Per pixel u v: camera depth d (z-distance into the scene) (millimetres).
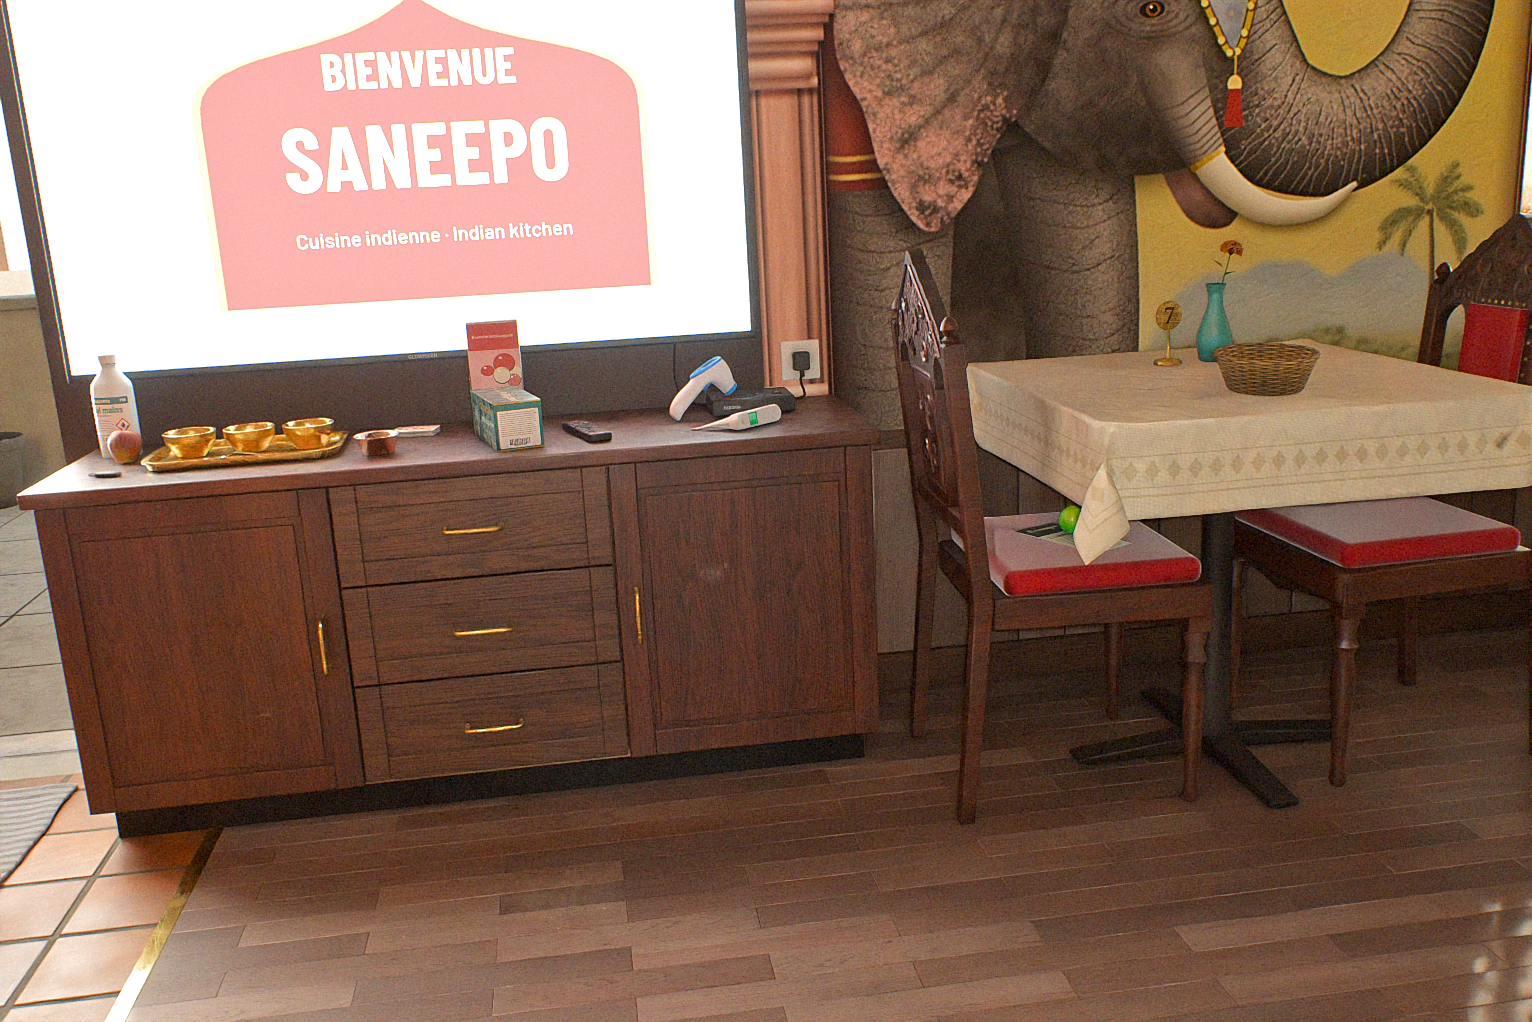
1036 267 2955
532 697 2581
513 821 2582
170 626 2444
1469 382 2397
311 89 2600
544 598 2539
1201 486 2198
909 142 2851
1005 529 2670
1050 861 2334
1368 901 2161
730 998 1992
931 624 2807
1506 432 2261
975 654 2396
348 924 2247
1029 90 2862
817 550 2591
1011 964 2040
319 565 2457
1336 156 2995
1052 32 2841
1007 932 2126
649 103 2697
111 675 2449
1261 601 3225
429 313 2730
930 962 2056
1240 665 3176
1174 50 2887
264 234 2649
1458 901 2147
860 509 2583
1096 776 2645
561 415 2858
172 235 2625
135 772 2497
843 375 2948
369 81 2612
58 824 2670
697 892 2291
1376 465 2237
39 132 2548
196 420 2771
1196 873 2271
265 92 2589
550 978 2065
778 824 2516
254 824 2624
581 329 2782
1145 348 3035
